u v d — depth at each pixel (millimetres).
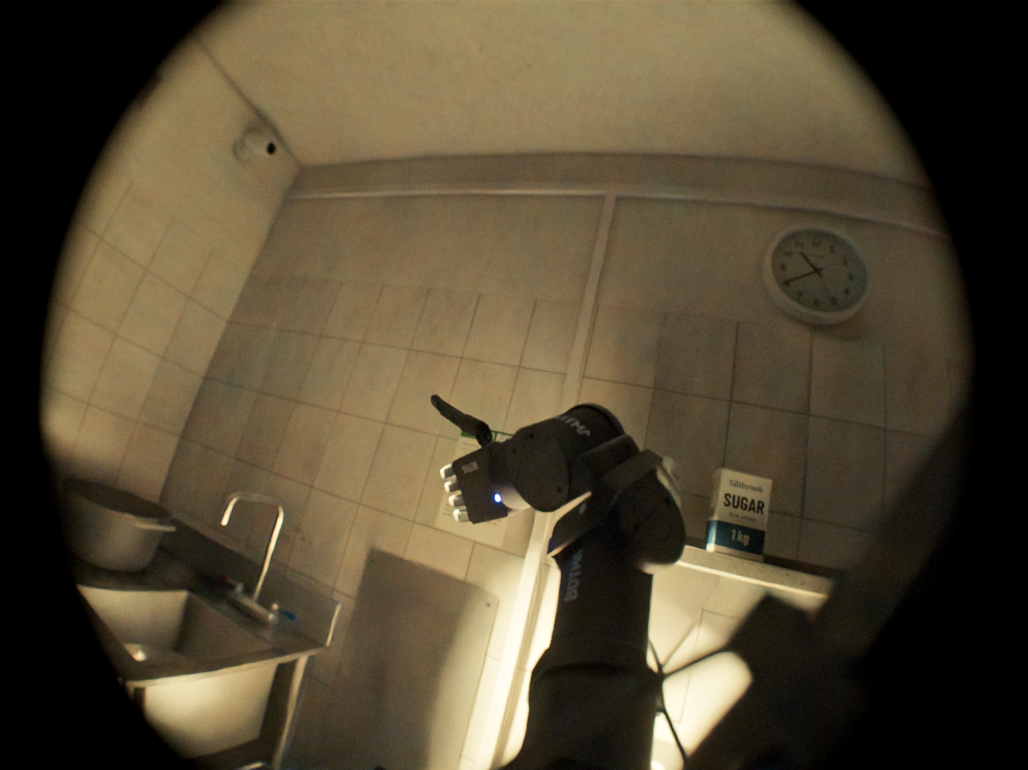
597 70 1171
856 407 977
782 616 76
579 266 1326
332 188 1775
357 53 1297
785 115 1103
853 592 66
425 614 1106
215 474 1475
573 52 1138
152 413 1465
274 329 1621
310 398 1456
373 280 1551
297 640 1095
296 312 1615
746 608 87
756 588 923
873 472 921
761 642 77
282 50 1324
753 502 723
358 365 1442
